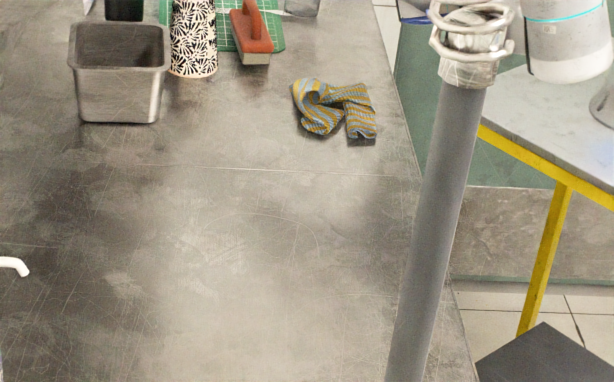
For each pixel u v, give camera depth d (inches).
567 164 66.94
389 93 74.94
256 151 67.51
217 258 58.55
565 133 69.55
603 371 88.14
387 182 65.94
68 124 68.20
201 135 68.48
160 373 51.16
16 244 58.06
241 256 58.87
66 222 60.00
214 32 73.81
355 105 72.03
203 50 73.60
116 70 65.96
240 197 63.35
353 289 57.40
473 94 18.18
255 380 51.32
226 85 73.92
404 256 60.10
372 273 58.64
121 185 63.31
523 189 110.75
